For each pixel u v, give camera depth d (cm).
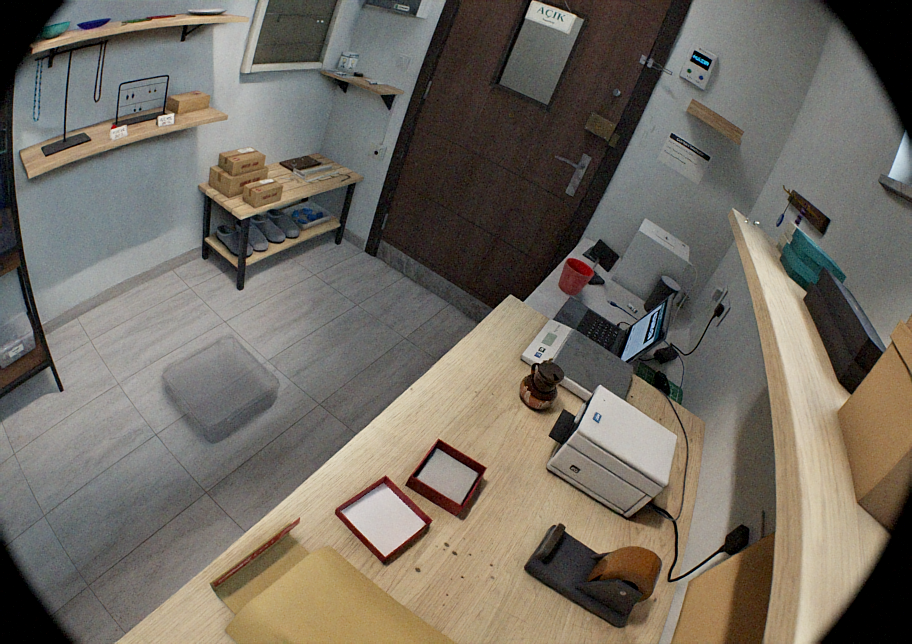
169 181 174.8
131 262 178.4
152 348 166.4
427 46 199.4
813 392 25.7
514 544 60.0
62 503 99.2
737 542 48.3
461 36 189.1
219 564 43.9
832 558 13.0
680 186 171.1
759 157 145.9
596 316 144.9
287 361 189.8
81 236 142.9
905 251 38.0
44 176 110.1
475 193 223.1
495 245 229.7
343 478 60.5
